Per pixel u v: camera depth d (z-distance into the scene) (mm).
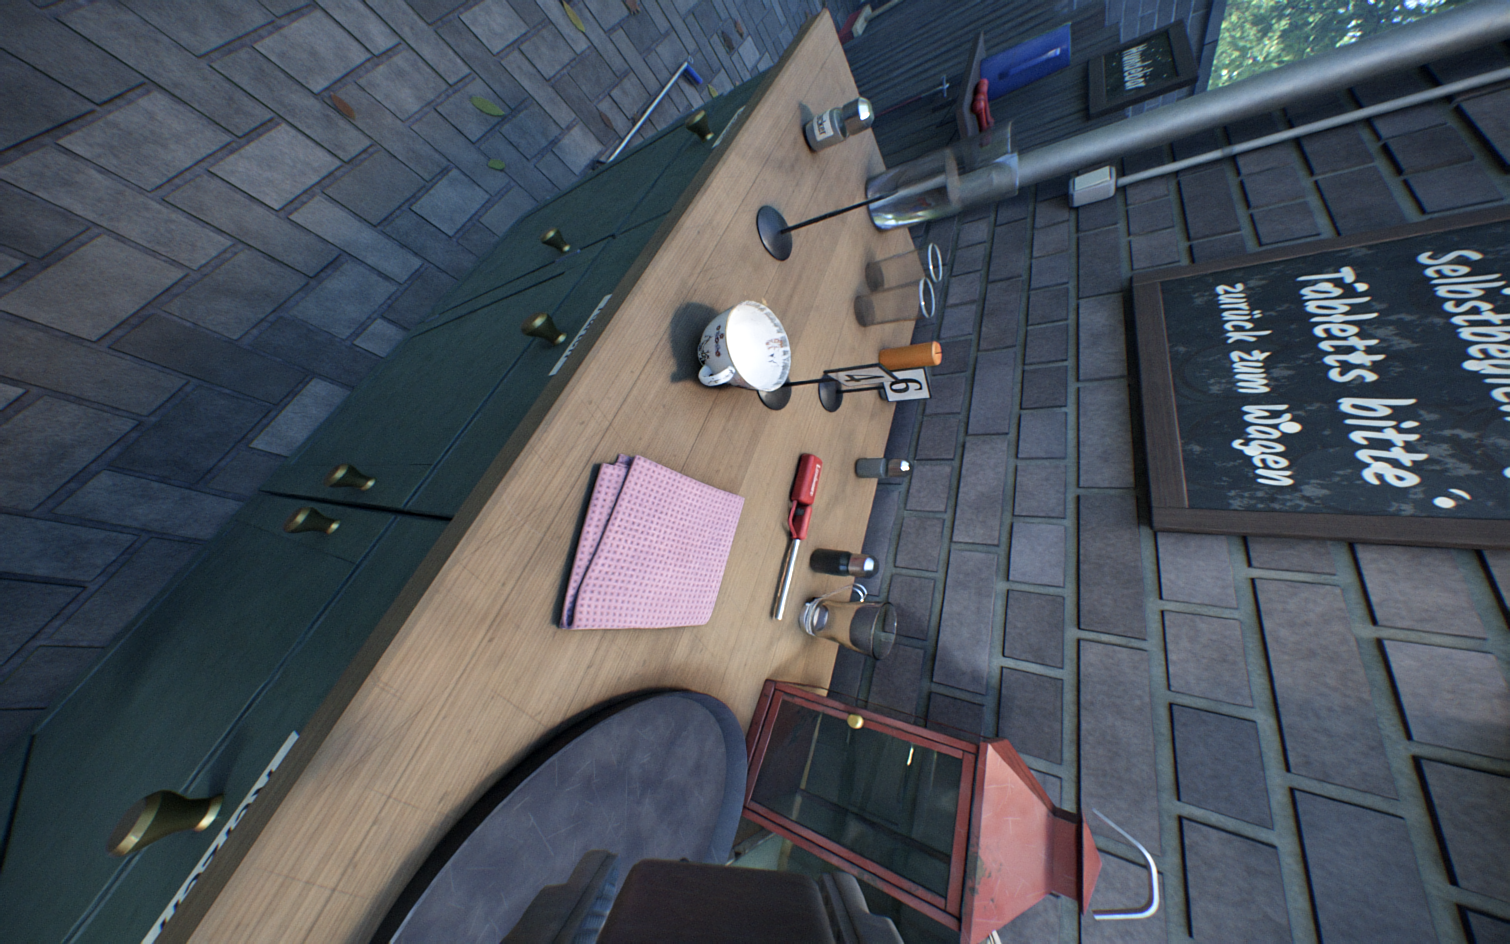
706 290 413
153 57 712
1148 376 665
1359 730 413
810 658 580
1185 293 715
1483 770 375
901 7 2587
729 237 440
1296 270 652
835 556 560
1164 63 1112
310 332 861
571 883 120
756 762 444
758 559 483
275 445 822
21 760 501
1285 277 654
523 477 276
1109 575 568
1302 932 373
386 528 375
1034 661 557
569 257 598
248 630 398
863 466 683
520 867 268
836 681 656
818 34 591
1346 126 765
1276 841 403
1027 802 357
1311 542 498
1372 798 392
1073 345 786
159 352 718
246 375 793
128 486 695
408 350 798
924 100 1666
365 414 670
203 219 753
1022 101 1366
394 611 243
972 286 980
